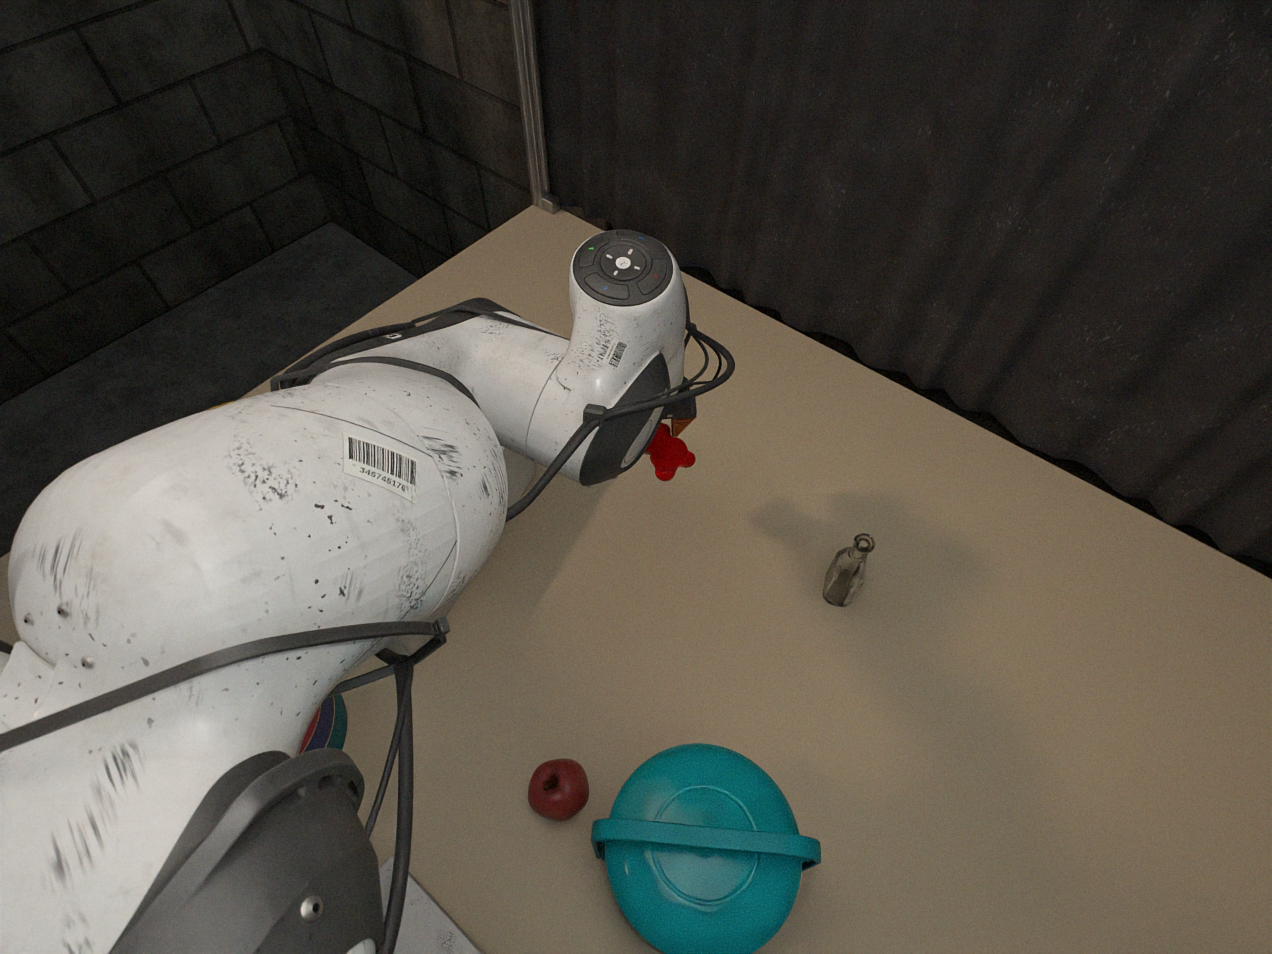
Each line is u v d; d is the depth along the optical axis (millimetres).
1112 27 721
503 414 493
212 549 186
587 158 1340
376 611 233
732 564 988
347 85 1936
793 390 1179
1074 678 898
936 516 1037
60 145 1864
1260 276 787
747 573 980
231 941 159
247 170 2282
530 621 936
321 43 1887
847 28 894
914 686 890
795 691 885
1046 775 829
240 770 187
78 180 1939
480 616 939
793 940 733
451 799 809
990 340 1053
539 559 990
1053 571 986
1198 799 815
